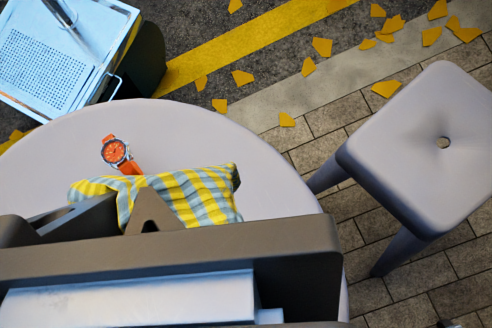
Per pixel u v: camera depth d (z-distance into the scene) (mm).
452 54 1141
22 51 1107
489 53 1120
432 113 699
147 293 50
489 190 662
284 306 57
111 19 1063
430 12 1166
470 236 1072
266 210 517
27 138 612
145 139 567
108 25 1062
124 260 52
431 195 682
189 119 556
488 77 1112
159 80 1307
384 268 1005
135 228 96
